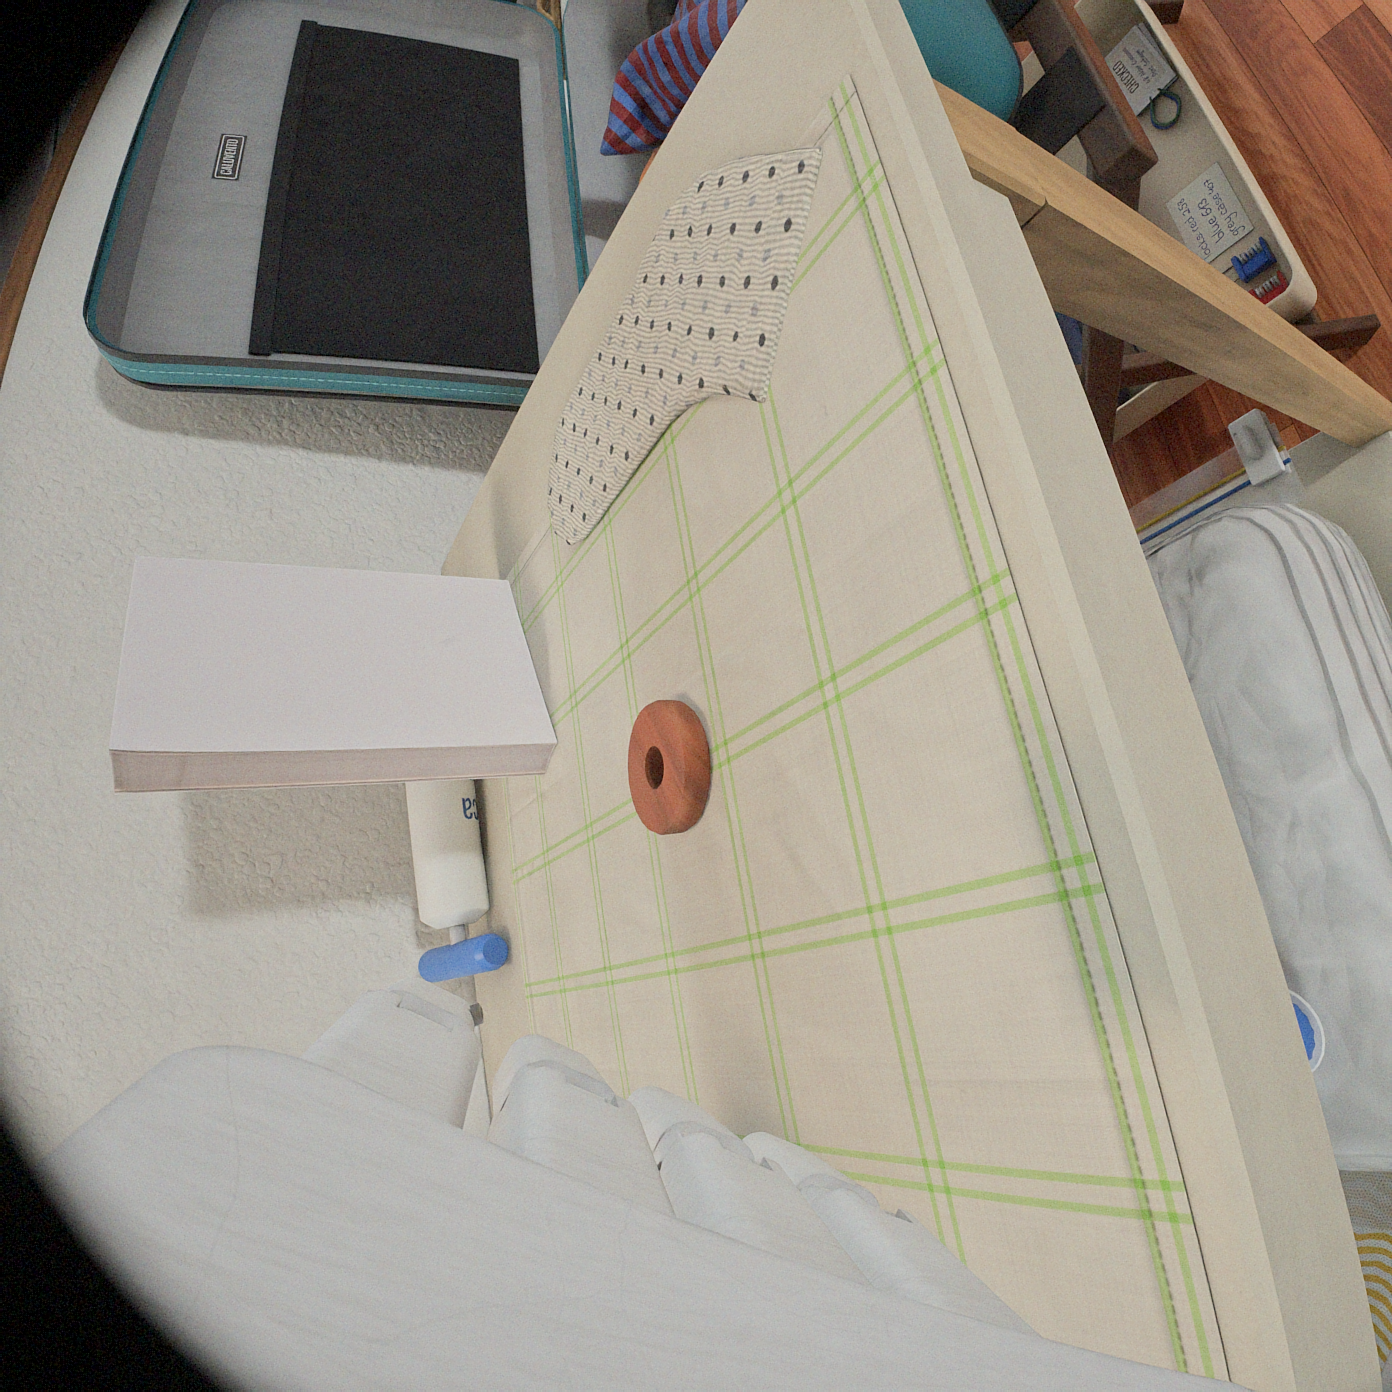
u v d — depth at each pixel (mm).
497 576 509
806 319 249
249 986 477
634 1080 338
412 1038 76
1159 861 158
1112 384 749
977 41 458
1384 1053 435
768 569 263
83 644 484
